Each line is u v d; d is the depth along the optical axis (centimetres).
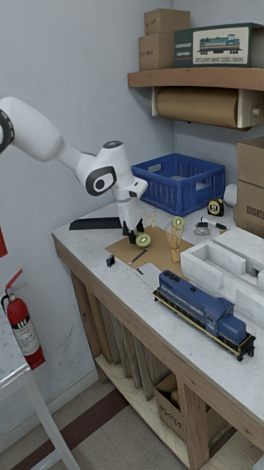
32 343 132.7
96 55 113.8
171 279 89.3
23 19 91.9
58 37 100.3
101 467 148.9
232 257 102.8
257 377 77.8
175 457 158.2
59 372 165.1
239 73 92.2
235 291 99.0
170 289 89.1
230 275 105.1
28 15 92.5
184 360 83.1
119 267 110.0
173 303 90.8
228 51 99.9
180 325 89.8
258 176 107.2
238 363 80.8
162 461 155.8
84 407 174.3
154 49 118.1
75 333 166.3
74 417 168.4
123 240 124.3
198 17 123.1
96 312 155.1
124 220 110.5
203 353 82.6
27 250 126.5
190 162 162.1
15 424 147.9
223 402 78.9
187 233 129.6
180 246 121.4
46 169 119.4
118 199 104.8
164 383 144.3
